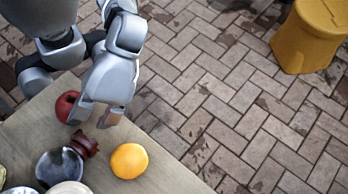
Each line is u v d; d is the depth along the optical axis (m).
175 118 1.545
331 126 1.558
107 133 0.577
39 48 0.798
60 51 0.802
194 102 1.600
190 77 1.688
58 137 0.569
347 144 1.508
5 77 1.638
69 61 0.839
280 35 1.688
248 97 1.632
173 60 1.748
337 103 1.633
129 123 0.590
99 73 0.447
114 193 0.518
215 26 1.905
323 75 1.733
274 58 1.785
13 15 0.631
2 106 1.365
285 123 1.560
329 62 1.693
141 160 0.496
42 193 0.513
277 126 1.545
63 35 0.779
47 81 0.851
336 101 1.643
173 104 1.590
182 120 1.541
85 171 0.537
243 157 1.449
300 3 1.470
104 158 0.551
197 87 1.652
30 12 0.639
